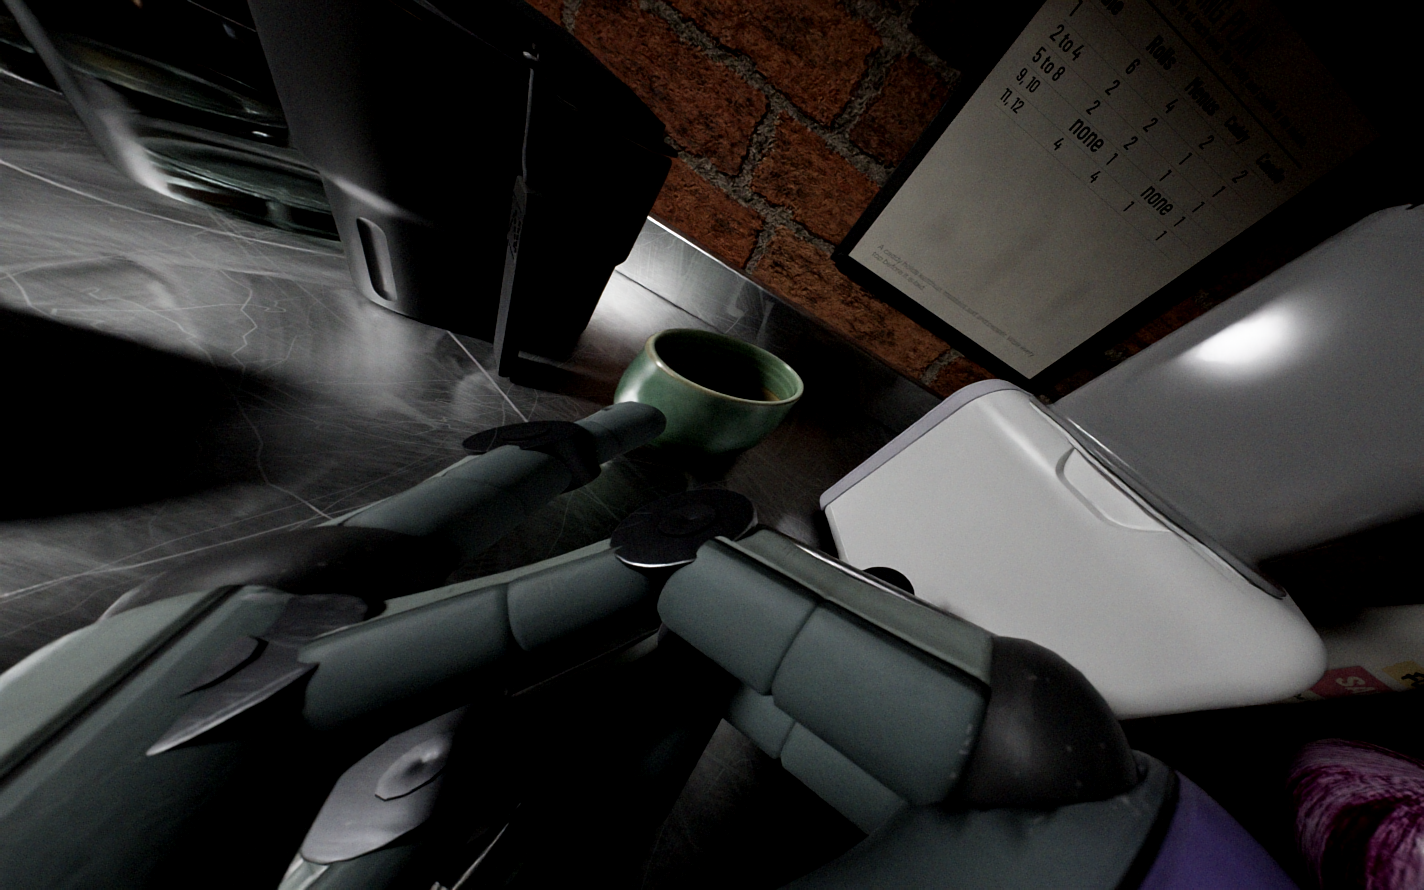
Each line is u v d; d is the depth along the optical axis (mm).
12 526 61
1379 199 203
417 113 92
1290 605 72
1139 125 192
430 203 107
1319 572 384
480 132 98
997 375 300
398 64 85
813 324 275
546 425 67
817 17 191
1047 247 232
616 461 139
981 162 211
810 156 228
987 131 202
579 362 171
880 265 253
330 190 109
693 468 158
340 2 77
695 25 200
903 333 290
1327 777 144
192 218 122
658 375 116
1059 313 255
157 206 118
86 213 105
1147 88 184
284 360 103
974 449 112
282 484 83
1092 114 192
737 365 178
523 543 100
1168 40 173
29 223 96
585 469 69
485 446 57
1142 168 202
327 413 99
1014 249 235
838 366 293
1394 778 135
